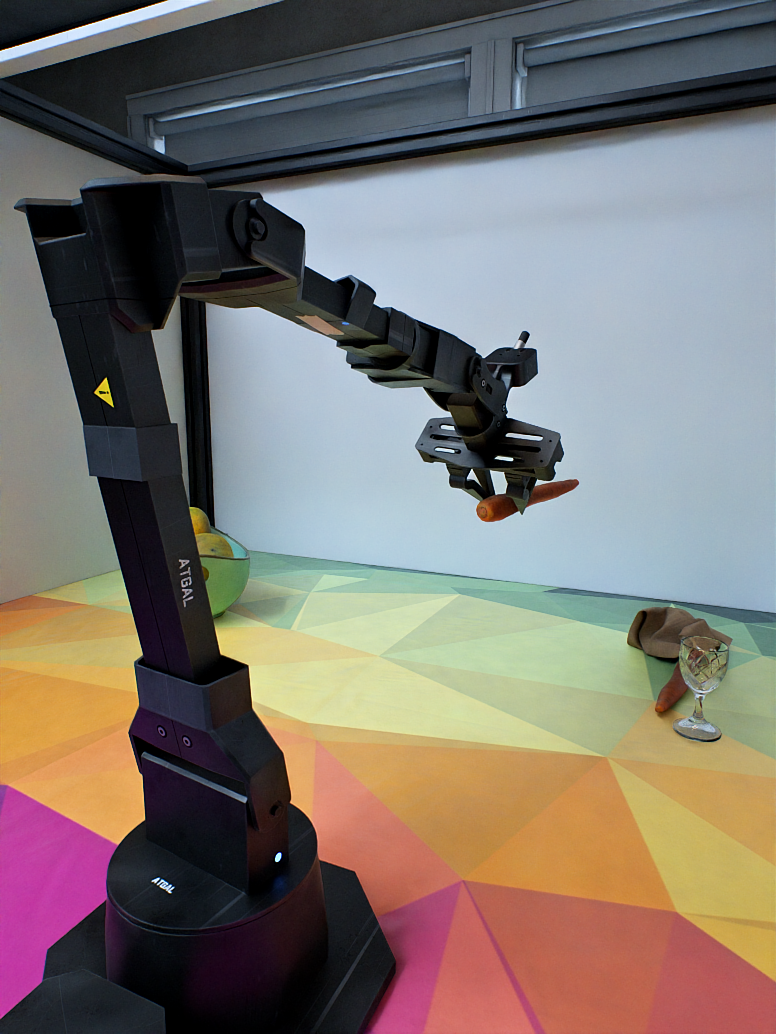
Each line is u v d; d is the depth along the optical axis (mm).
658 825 563
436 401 631
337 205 1333
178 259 284
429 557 1373
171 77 2256
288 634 1010
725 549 1142
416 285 1292
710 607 1155
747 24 1628
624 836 549
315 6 2018
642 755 674
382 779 628
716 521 1141
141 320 297
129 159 1274
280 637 997
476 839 544
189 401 1513
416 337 497
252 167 1353
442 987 407
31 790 607
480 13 1837
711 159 1060
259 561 1456
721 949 436
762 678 862
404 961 425
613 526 1213
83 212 308
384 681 845
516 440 658
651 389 1150
